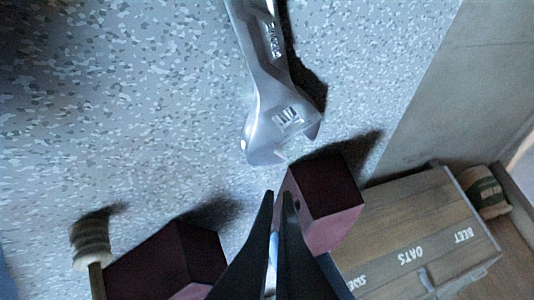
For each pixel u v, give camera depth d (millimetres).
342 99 294
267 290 523
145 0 170
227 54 213
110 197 247
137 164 238
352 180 339
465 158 3406
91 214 249
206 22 193
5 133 184
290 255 125
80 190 230
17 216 223
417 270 2350
